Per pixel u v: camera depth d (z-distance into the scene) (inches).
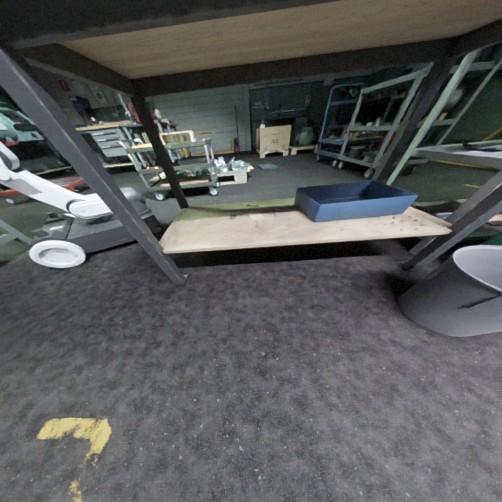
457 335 18.64
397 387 15.98
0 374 20.12
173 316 24.51
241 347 20.18
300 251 34.31
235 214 30.44
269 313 23.52
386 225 22.90
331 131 185.37
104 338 22.68
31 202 88.87
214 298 26.51
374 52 19.32
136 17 7.98
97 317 25.56
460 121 101.49
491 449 12.65
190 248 22.59
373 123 67.71
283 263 31.79
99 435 15.13
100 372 19.33
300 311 23.35
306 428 14.36
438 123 53.52
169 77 20.58
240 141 198.36
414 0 11.70
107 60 15.36
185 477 12.85
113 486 12.81
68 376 19.28
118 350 21.20
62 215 43.01
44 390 18.37
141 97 21.85
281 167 105.09
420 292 19.15
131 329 23.41
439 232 20.88
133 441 14.64
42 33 8.29
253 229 25.31
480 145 25.89
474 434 13.29
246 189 73.22
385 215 24.90
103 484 12.93
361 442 13.47
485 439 13.05
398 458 12.69
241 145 201.75
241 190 72.67
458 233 20.19
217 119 182.74
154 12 7.88
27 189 30.82
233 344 20.54
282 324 22.05
